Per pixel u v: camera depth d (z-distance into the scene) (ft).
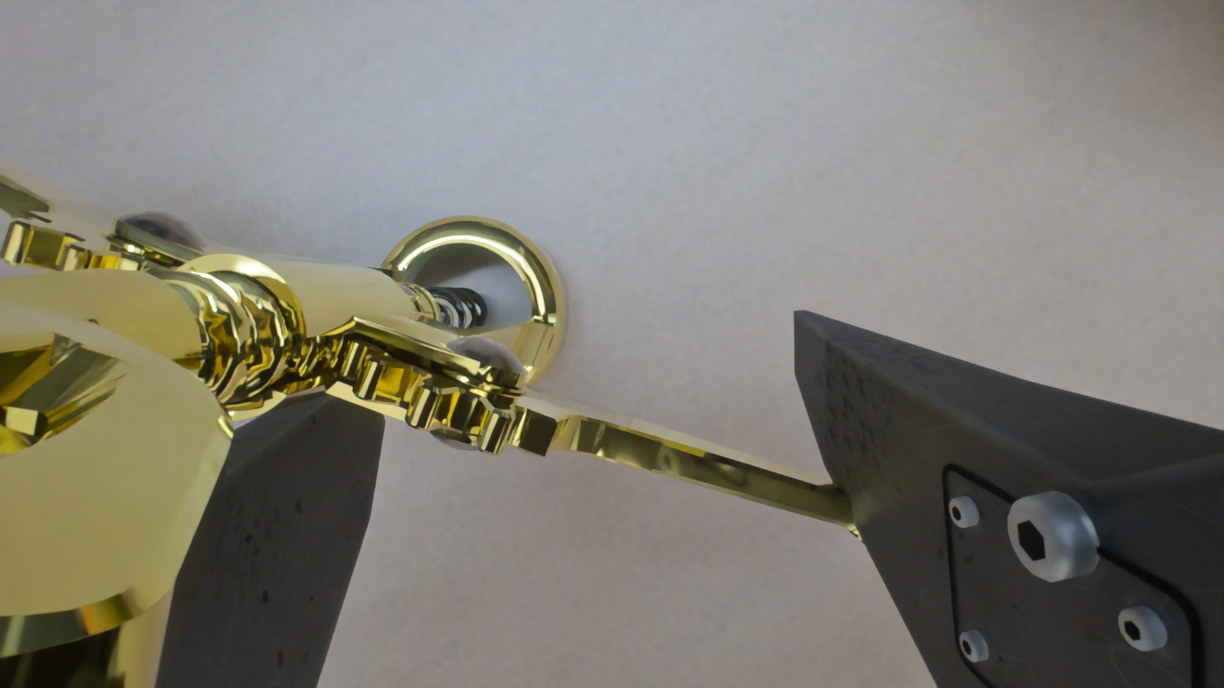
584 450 0.262
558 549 0.522
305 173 0.520
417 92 0.512
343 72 0.515
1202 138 0.481
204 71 0.521
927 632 0.262
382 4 0.511
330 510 0.300
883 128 0.494
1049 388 0.228
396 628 0.532
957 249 0.495
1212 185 0.483
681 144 0.503
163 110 0.524
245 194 0.523
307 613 0.280
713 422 0.510
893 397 0.255
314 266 0.243
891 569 0.281
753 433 0.509
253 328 0.192
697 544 0.515
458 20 0.508
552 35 0.504
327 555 0.296
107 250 0.231
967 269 0.495
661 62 0.501
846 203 0.498
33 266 0.230
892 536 0.275
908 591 0.271
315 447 0.292
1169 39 0.480
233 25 0.518
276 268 0.212
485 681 0.530
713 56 0.498
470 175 0.513
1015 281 0.493
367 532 0.530
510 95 0.508
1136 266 0.488
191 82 0.522
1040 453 0.189
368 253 0.520
